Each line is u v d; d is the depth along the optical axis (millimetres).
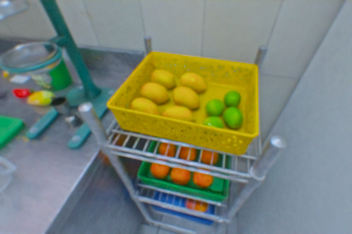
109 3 566
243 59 591
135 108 433
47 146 482
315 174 399
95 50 667
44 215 365
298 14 468
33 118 555
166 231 1060
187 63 555
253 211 786
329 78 406
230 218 591
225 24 528
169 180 713
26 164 446
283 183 546
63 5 608
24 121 547
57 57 393
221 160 770
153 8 545
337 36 403
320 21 467
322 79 433
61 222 383
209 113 446
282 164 575
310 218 391
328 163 363
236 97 462
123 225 725
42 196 391
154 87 478
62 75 627
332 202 335
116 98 422
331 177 348
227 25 529
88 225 484
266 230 613
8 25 727
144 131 431
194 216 933
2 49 784
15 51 408
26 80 699
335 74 388
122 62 677
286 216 495
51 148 477
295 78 596
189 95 460
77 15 622
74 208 417
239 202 473
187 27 561
